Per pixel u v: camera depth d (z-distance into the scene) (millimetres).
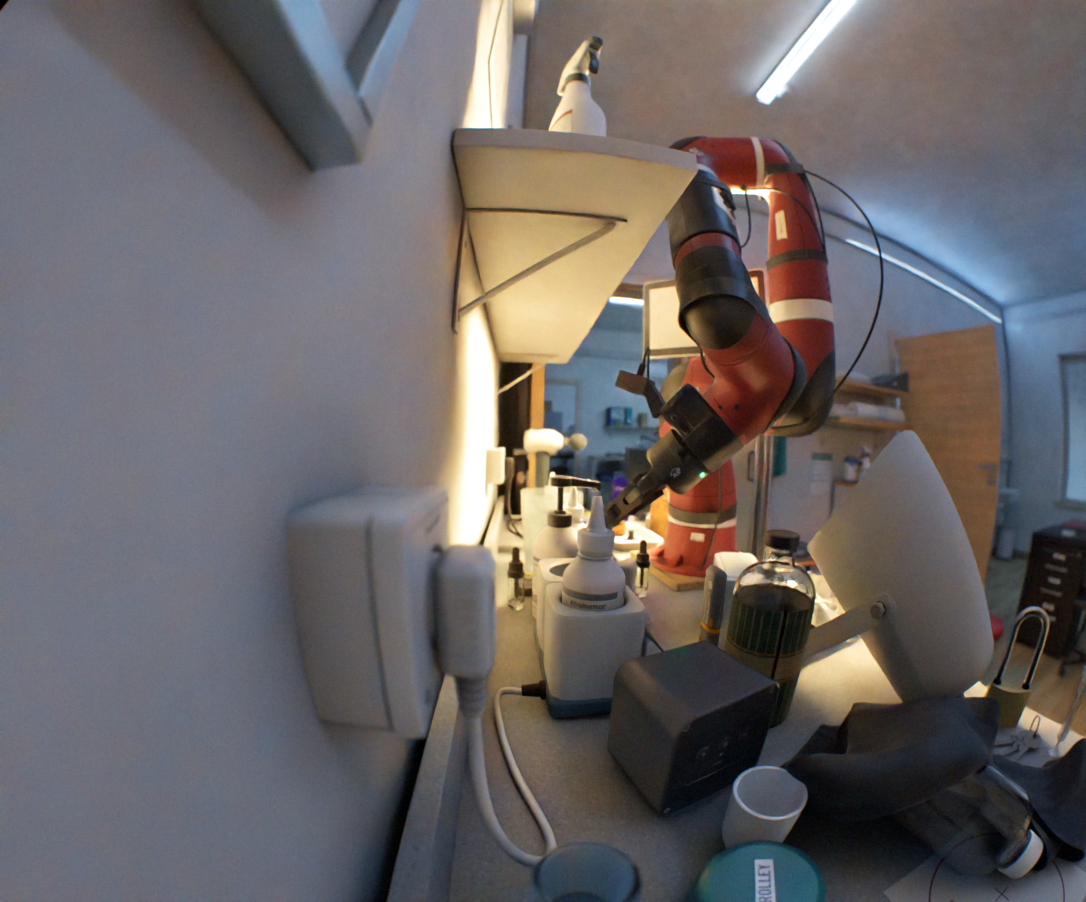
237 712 66
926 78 854
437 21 153
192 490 62
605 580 325
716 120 1786
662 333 766
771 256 540
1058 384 2143
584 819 199
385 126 136
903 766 118
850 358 2547
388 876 124
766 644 276
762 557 1931
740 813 152
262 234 76
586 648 310
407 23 86
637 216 386
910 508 265
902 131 1322
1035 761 104
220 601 69
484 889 138
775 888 97
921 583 241
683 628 499
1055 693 727
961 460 2006
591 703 311
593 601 322
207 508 67
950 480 2100
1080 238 1033
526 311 748
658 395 508
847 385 2271
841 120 1463
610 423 6714
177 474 57
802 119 1575
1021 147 819
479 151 279
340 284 130
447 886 130
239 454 80
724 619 421
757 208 2382
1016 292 2377
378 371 185
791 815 137
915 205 1956
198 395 63
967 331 1871
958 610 215
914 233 2317
